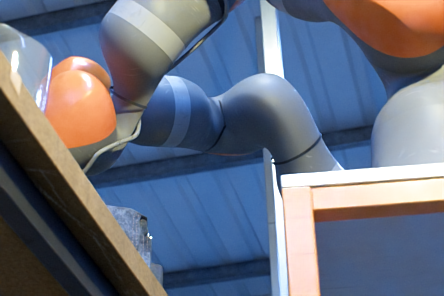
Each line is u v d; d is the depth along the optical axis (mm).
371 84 6043
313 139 2108
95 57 5755
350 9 1460
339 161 6770
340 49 5764
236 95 2103
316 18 1590
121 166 6668
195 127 2030
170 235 7502
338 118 6314
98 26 5584
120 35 1700
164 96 1989
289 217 1135
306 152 2095
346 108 6230
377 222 1228
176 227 7358
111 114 1716
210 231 7483
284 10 1647
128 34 1695
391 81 1504
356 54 5853
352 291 1381
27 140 1050
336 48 5755
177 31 1717
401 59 1459
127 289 1338
